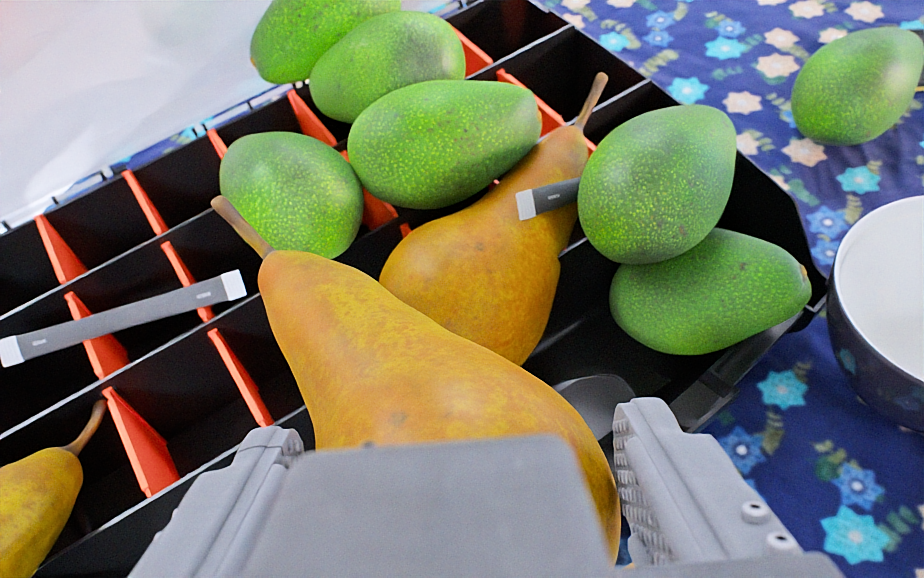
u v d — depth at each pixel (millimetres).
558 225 333
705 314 310
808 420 341
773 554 108
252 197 318
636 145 295
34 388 390
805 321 344
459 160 320
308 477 78
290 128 449
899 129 441
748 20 522
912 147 432
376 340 198
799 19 515
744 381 357
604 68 430
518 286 305
